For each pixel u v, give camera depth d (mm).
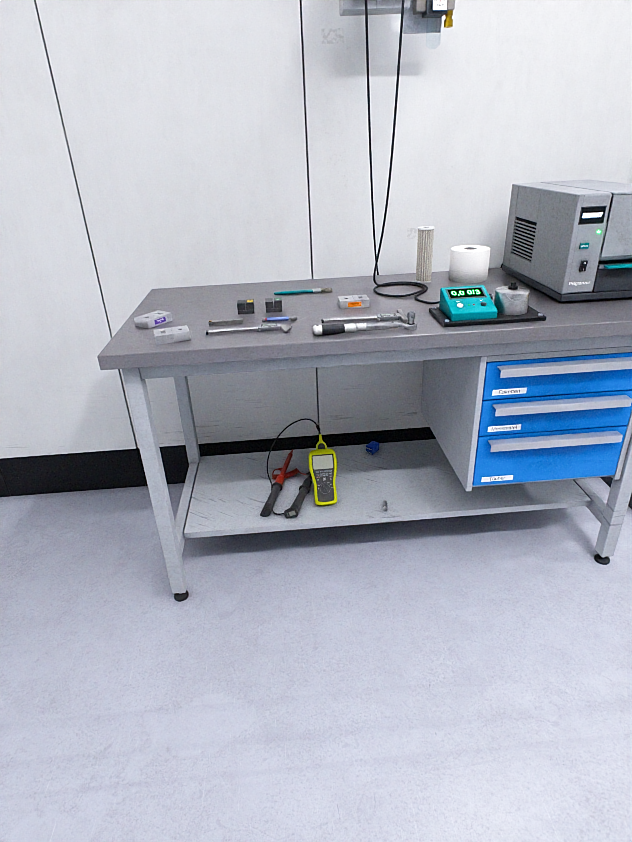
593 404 1522
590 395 1542
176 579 1736
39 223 1867
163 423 2261
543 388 1520
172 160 1807
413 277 1927
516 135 1849
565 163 1902
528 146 1868
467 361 1571
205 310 1657
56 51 1646
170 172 1823
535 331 1384
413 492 1950
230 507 1917
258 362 1416
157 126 1758
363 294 1746
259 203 1889
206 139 1786
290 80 1726
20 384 2134
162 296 1839
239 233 1931
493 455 1614
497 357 1465
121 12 1614
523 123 1833
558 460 1640
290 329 1451
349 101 1765
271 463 2170
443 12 1515
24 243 1894
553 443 1574
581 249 1475
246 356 1358
